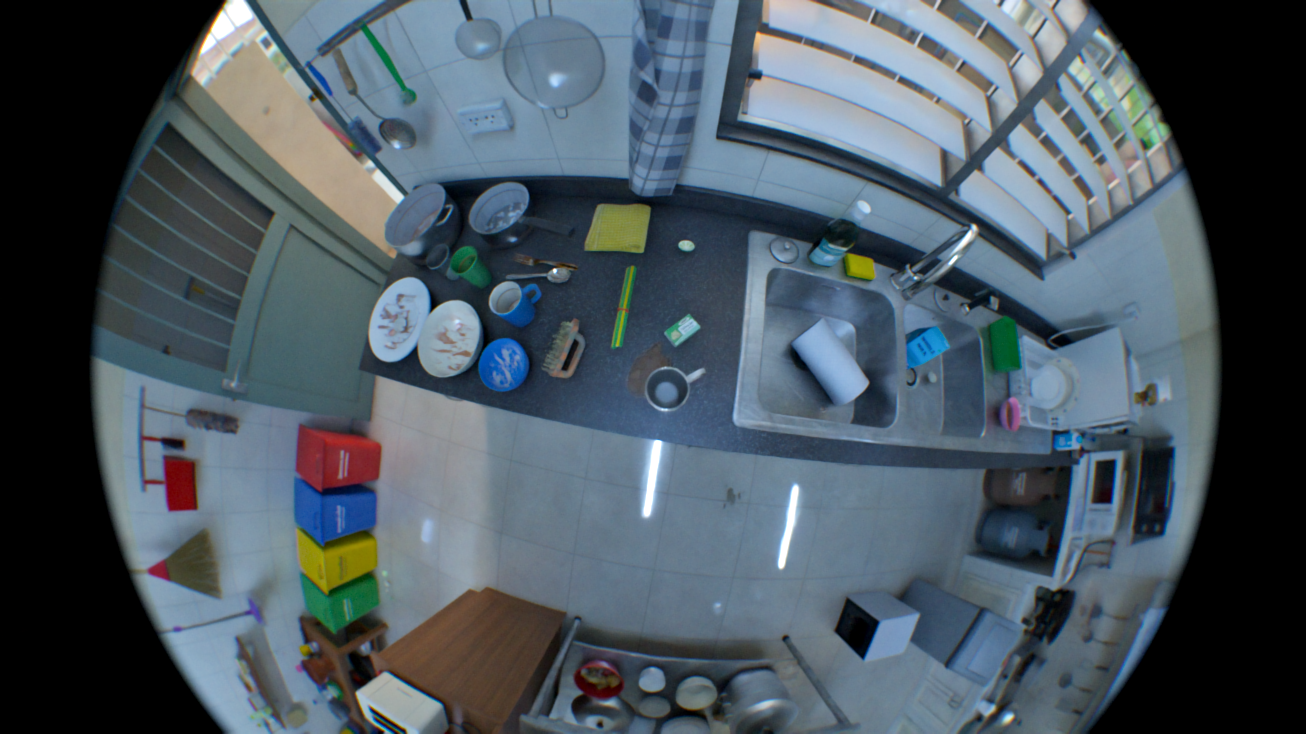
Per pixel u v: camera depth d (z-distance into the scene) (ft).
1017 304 2.242
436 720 1.342
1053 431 2.101
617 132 1.953
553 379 2.310
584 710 3.026
